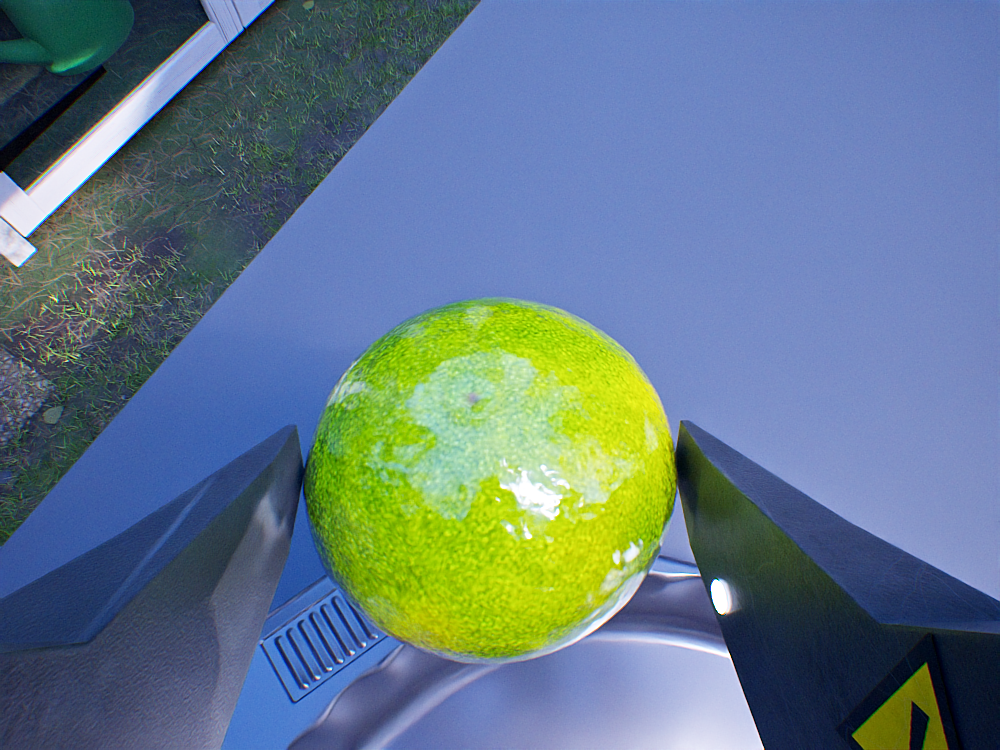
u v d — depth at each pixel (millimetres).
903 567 82
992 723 59
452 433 104
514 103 354
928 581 80
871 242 317
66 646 67
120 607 75
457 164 340
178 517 93
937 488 273
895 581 80
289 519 118
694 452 117
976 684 61
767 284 310
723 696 242
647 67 362
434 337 115
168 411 293
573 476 104
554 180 335
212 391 296
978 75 354
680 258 316
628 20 375
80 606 75
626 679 245
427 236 324
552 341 115
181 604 86
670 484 117
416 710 242
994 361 293
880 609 75
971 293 306
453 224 326
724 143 341
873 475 275
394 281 315
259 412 292
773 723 97
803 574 86
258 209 1340
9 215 1235
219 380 298
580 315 306
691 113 349
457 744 238
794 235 320
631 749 236
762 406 288
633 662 247
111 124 1320
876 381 291
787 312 304
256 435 288
